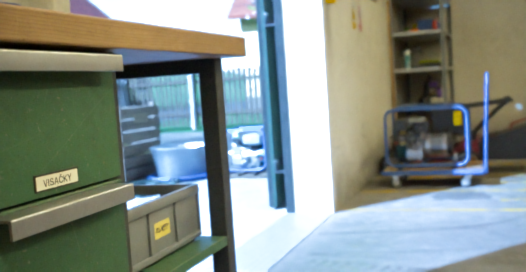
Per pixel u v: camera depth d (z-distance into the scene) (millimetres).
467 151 4774
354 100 4929
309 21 4111
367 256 3105
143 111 6587
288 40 4167
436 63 6791
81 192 912
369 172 5396
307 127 4184
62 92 881
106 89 980
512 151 5383
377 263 2976
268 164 4406
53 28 812
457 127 5109
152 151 6329
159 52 1098
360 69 5191
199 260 1306
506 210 3930
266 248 3374
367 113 5407
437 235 3429
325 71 4116
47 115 850
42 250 832
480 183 4941
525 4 7299
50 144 854
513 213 3839
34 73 830
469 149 4773
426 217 3880
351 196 4705
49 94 856
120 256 999
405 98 7704
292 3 4135
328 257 3132
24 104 810
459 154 5419
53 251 852
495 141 5415
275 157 4437
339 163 4388
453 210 4027
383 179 5449
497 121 7509
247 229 3876
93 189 936
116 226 992
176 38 1124
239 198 4987
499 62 7441
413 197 4548
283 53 4182
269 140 4390
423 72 7714
